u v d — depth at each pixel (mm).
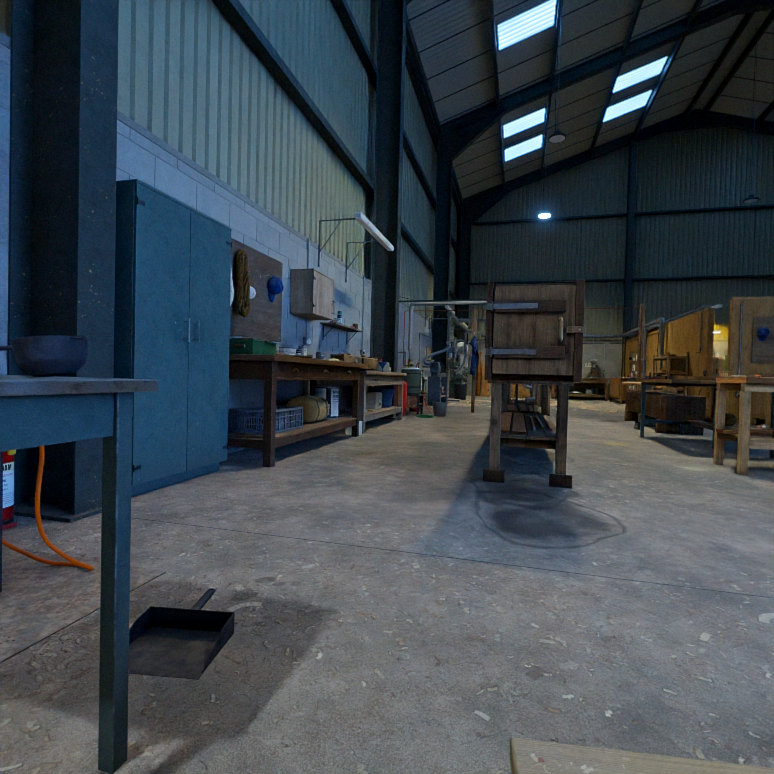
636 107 16326
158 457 2838
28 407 697
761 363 8807
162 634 1313
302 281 5289
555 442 3322
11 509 2175
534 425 3825
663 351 13082
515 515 2545
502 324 2817
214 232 3292
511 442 3405
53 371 792
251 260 4525
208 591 1440
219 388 3399
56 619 1374
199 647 1256
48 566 1738
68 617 1386
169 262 2879
